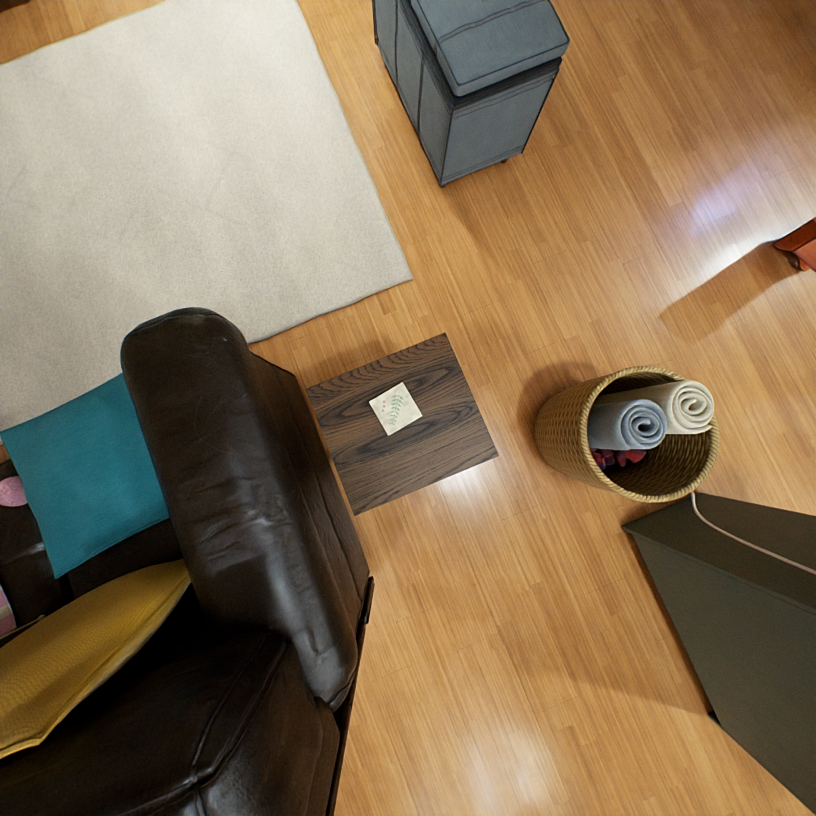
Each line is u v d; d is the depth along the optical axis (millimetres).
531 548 1164
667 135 1296
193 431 548
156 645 594
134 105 1353
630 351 1220
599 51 1336
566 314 1239
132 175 1324
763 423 1186
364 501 690
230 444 552
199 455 542
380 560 1171
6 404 1248
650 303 1235
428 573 1164
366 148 1319
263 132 1329
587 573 1152
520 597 1149
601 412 836
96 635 467
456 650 1138
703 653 995
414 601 1156
